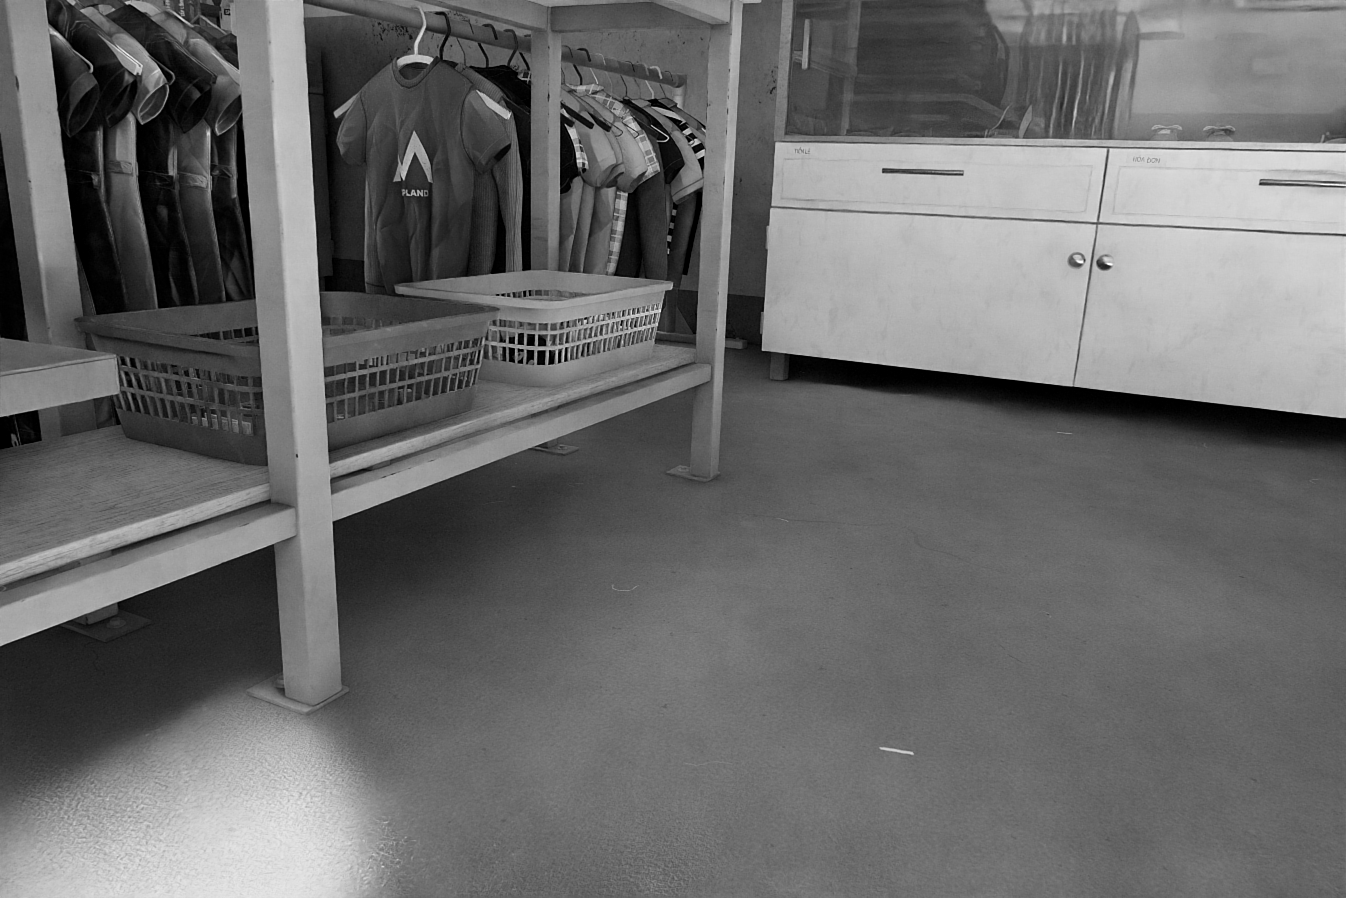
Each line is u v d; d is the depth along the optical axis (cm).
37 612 62.2
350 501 85.5
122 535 70.0
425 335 97.9
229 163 137.4
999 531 136.8
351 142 189.1
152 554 69.2
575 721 84.8
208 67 127.5
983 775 79.2
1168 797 77.3
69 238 90.2
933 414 207.3
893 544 130.2
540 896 64.0
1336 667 100.2
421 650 96.3
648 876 66.2
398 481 90.7
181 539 72.2
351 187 346.1
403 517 133.2
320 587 83.1
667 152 236.9
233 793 73.3
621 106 226.3
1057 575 121.7
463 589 110.8
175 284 132.9
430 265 188.2
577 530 130.8
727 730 84.3
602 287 149.6
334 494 83.8
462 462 98.8
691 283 294.7
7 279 114.9
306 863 66.2
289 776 75.6
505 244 197.3
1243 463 177.8
